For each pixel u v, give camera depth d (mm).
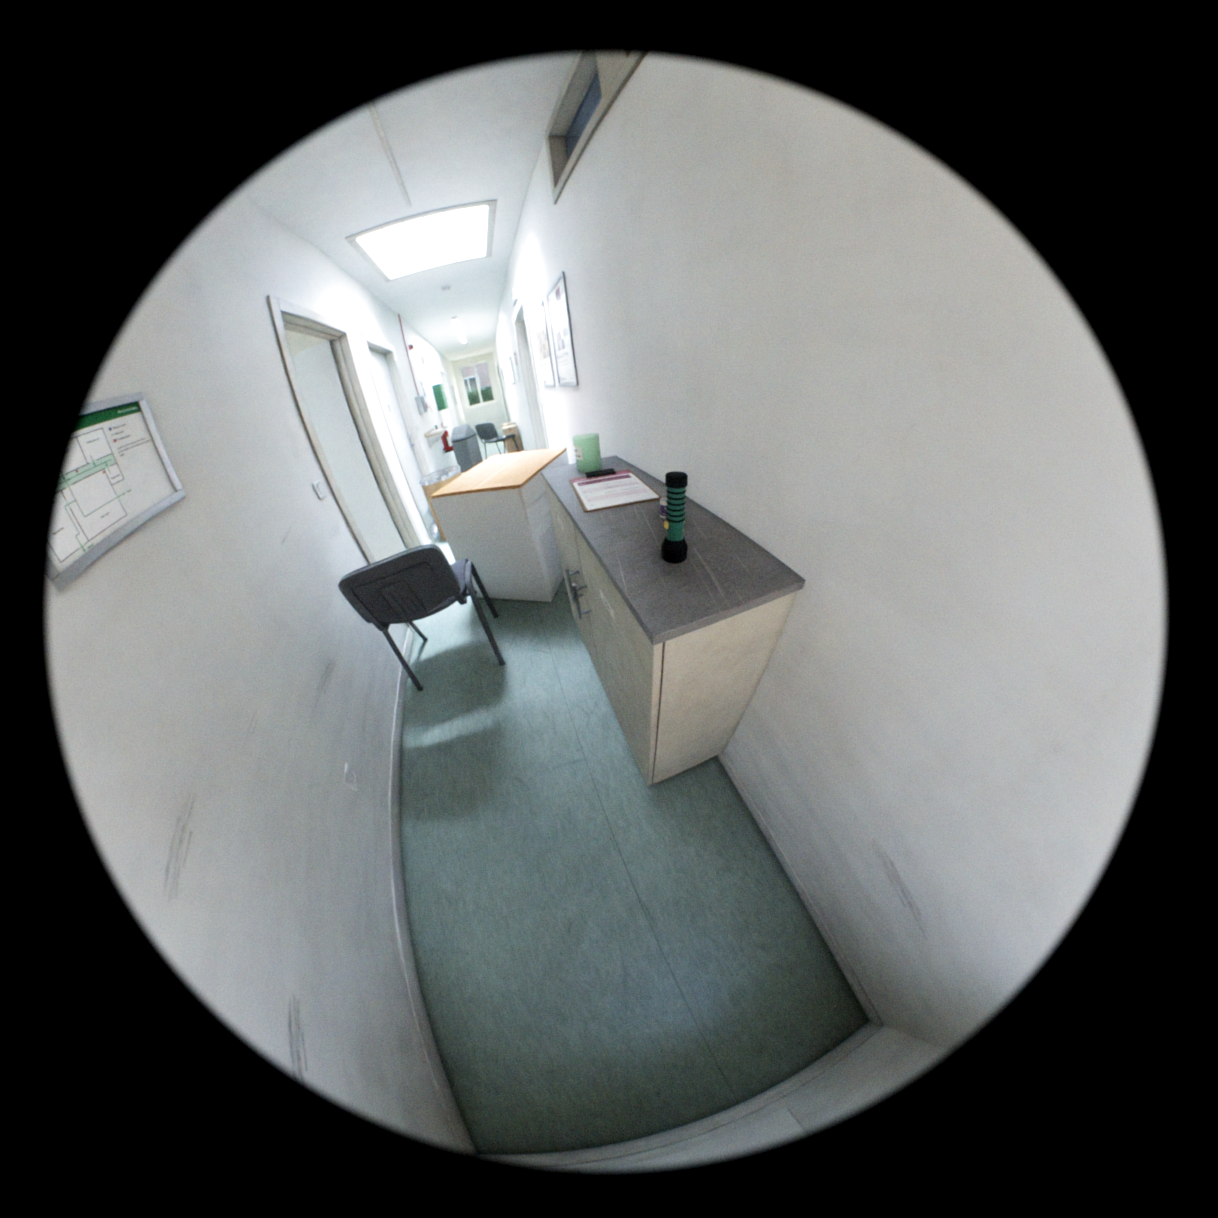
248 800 385
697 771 1104
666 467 891
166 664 266
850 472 357
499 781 1136
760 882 752
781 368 385
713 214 281
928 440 224
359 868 642
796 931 590
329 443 1562
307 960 257
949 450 203
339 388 1392
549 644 1693
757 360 421
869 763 434
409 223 1113
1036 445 100
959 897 188
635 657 625
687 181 255
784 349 359
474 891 801
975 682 231
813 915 601
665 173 270
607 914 744
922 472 249
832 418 346
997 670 198
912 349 184
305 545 922
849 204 112
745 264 313
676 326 564
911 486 271
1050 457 89
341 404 1465
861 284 186
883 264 143
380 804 930
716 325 459
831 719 528
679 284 475
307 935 312
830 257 193
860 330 230
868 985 317
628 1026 437
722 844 881
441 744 1270
